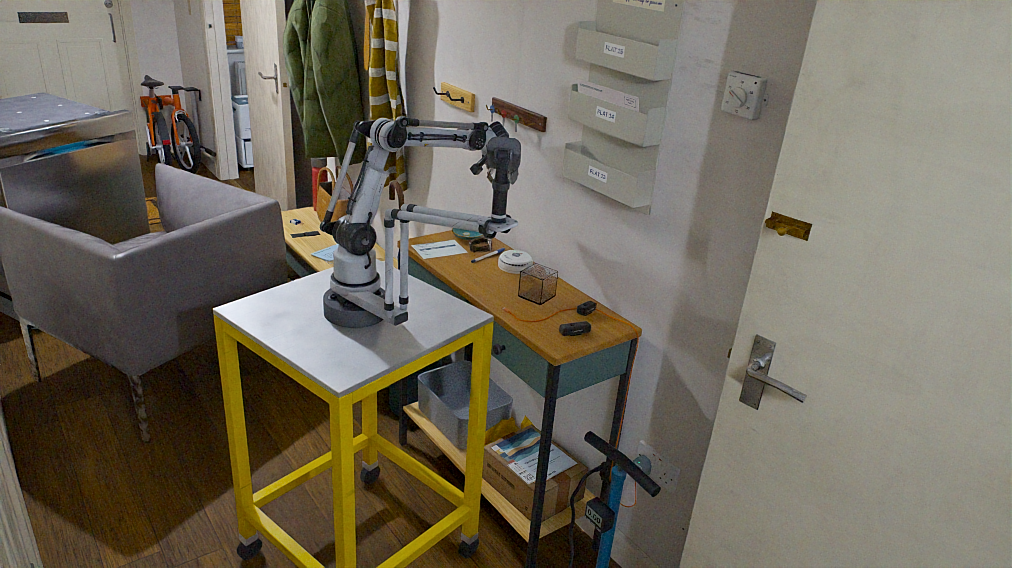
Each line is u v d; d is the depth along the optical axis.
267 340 1.711
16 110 3.183
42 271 2.505
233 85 5.564
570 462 2.231
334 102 2.860
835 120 1.209
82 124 3.079
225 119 4.876
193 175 2.981
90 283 2.372
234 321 1.776
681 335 1.881
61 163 3.048
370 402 2.349
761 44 1.526
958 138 1.094
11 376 2.900
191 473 2.493
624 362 1.997
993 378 1.151
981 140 1.075
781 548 1.516
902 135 1.145
